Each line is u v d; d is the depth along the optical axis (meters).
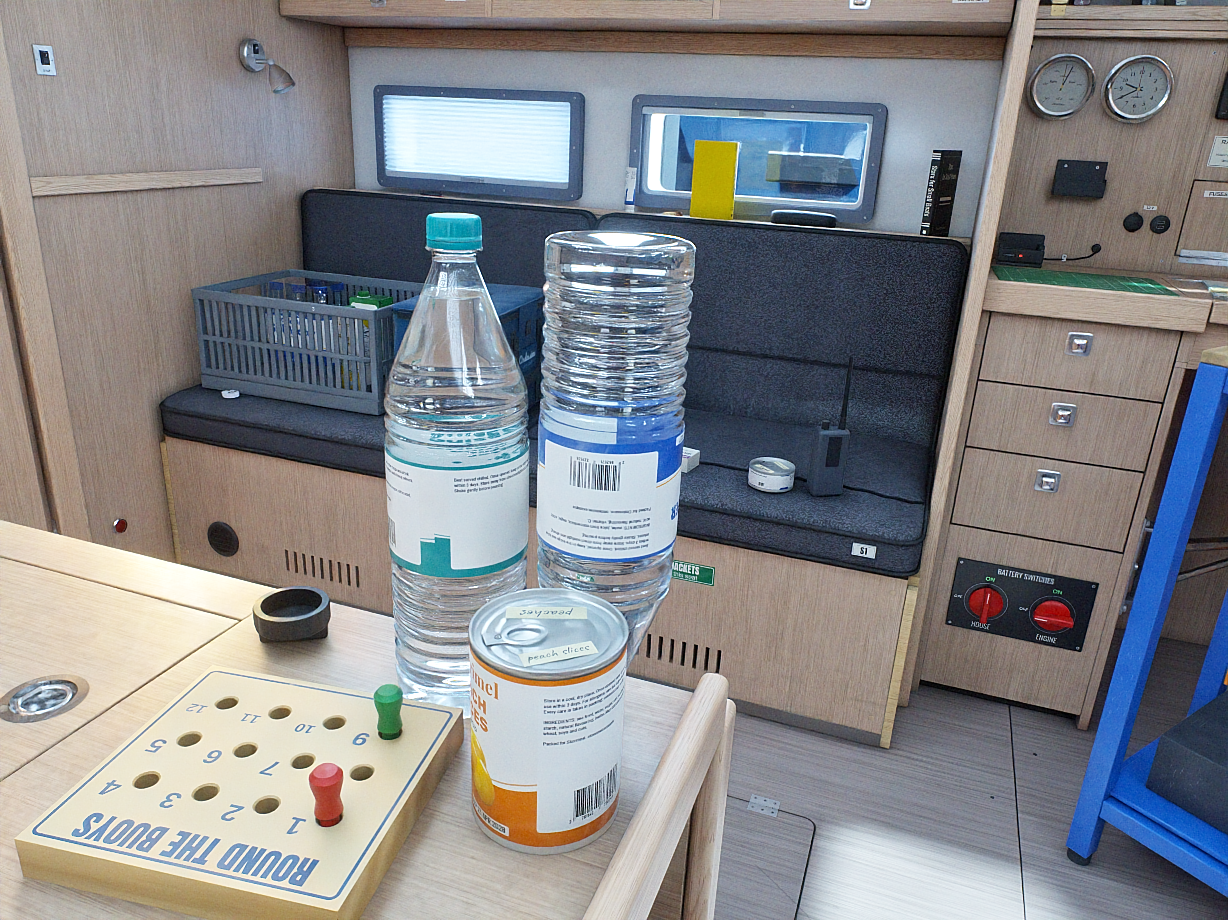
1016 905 1.372
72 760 0.536
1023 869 1.440
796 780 1.613
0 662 0.625
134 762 0.502
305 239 2.453
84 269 1.861
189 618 0.688
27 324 1.749
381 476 1.902
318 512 2.012
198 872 0.432
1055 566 1.709
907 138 2.107
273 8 2.237
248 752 0.524
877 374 2.024
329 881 0.430
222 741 0.521
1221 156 1.803
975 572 1.762
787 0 1.851
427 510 0.533
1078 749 1.731
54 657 0.633
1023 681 1.801
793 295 2.035
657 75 2.258
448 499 0.529
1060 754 1.715
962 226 2.125
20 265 1.717
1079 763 1.692
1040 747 1.732
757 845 1.463
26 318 1.745
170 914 0.437
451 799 0.519
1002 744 1.735
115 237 1.918
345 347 1.958
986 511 1.719
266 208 2.325
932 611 1.819
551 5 2.019
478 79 2.421
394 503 0.547
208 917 0.435
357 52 2.518
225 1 2.093
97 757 0.539
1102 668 1.736
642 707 0.609
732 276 2.071
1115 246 1.917
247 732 0.530
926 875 1.420
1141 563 1.677
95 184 1.843
